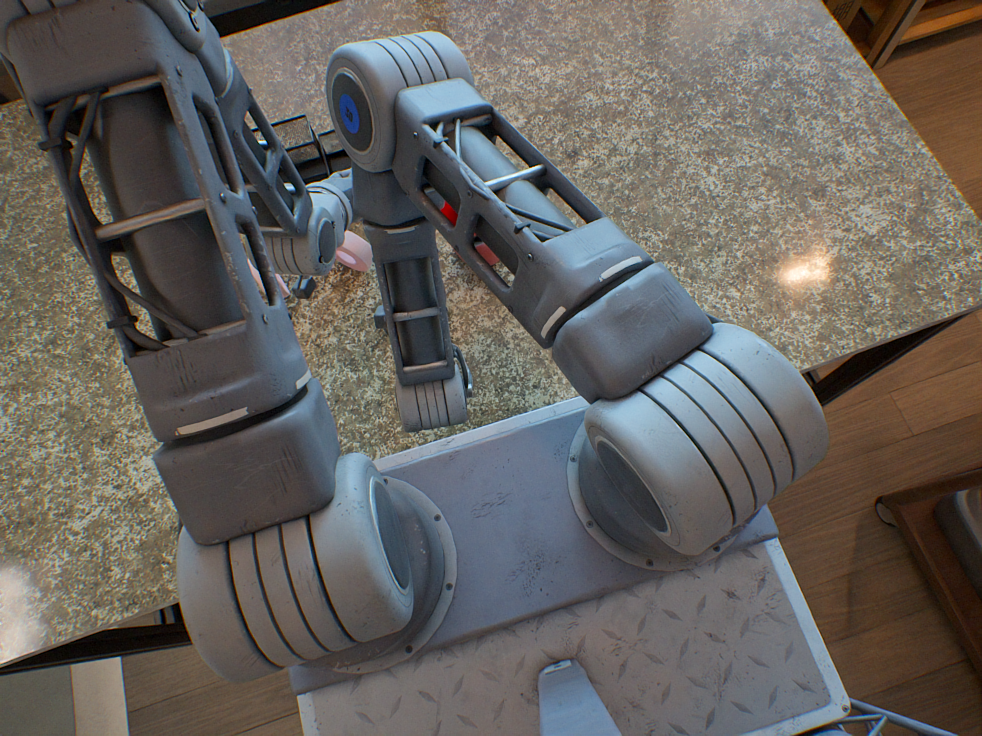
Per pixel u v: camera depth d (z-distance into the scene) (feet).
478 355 2.879
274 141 1.793
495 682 1.818
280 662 1.229
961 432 5.222
